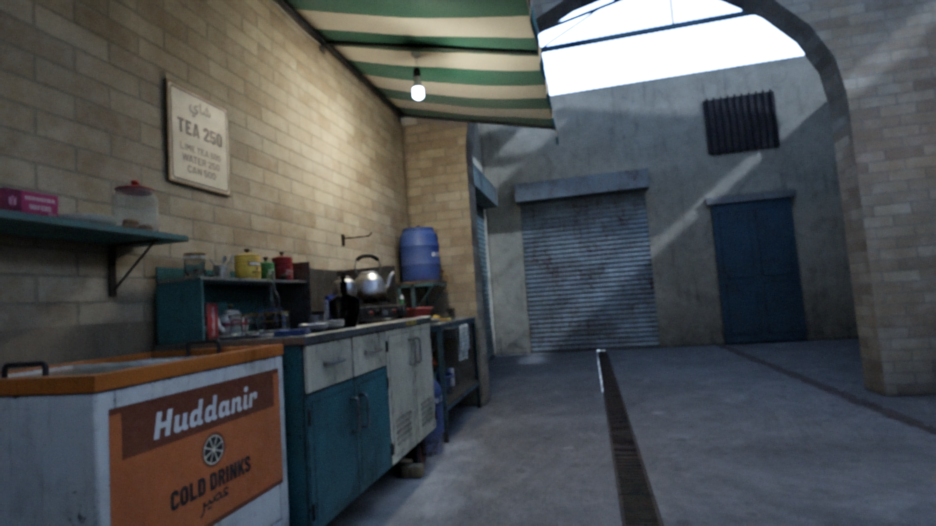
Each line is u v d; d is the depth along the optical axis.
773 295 7.589
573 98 8.489
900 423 3.126
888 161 3.912
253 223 2.531
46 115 1.581
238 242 2.409
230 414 1.418
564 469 2.735
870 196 3.927
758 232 7.683
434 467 2.923
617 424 3.579
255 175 2.580
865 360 4.079
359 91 3.942
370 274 2.906
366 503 2.457
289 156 2.901
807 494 2.202
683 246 7.966
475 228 4.829
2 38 1.477
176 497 1.216
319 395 1.787
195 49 2.241
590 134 8.392
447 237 4.690
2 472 1.084
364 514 2.327
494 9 2.621
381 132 4.317
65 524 1.039
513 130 8.694
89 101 1.726
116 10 1.862
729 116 7.868
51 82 1.606
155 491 1.160
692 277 7.911
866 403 3.662
